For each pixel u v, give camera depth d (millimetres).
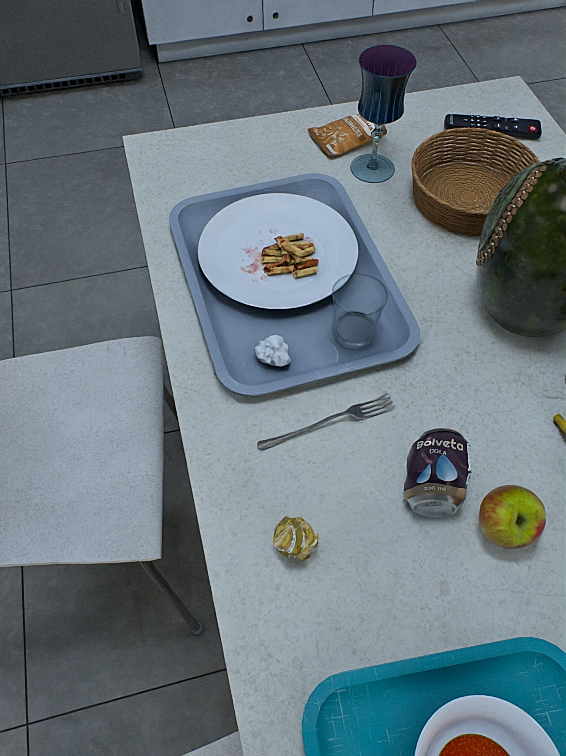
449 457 824
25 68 2431
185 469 1675
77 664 1419
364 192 1155
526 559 794
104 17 2357
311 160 1202
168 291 1025
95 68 2493
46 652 1432
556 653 715
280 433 887
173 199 1141
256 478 850
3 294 1993
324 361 949
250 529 812
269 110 2511
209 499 834
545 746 633
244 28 2610
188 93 2567
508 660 718
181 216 1094
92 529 1122
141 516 1133
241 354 954
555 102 2548
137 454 1205
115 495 1159
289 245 1029
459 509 829
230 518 820
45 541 1114
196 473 853
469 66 2680
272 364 932
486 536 781
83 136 2415
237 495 837
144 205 1133
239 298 984
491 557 795
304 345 964
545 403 917
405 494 810
